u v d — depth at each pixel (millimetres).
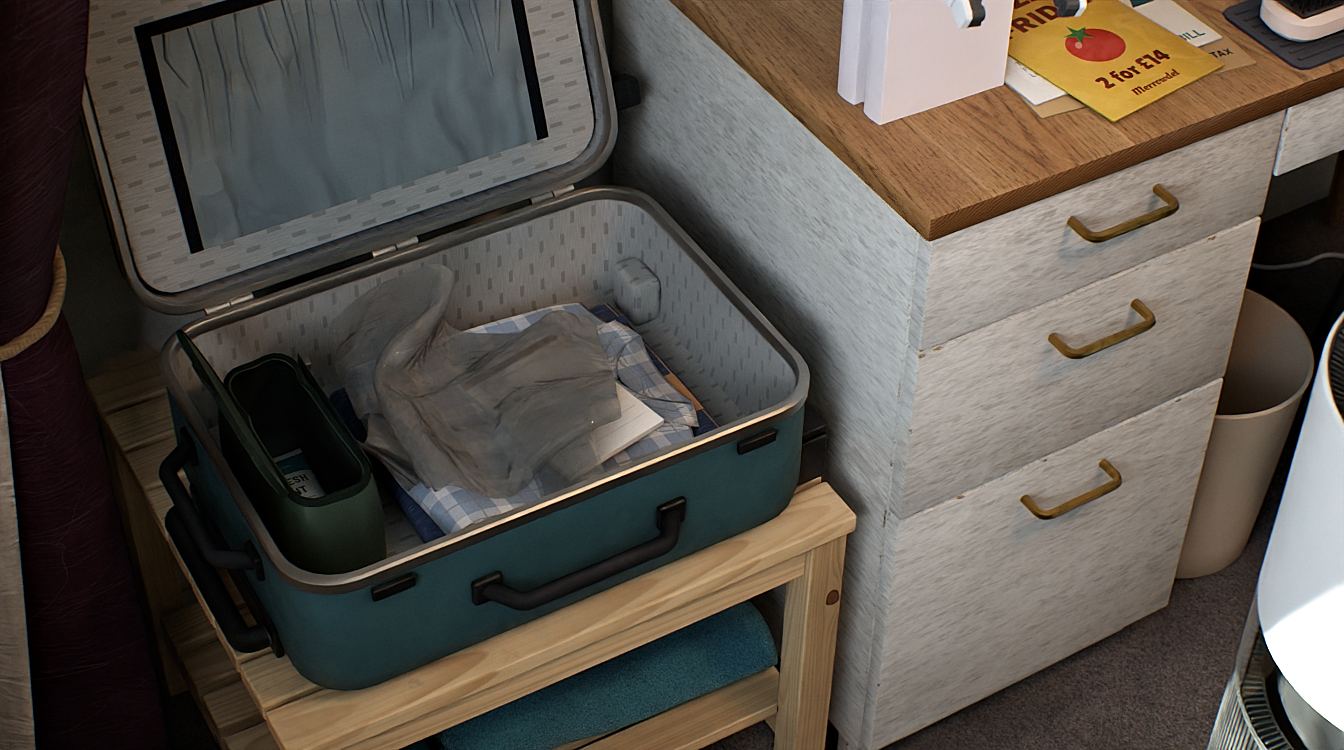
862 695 2060
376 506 1712
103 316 1992
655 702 2027
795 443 1789
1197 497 2279
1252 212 1891
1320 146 1888
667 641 2056
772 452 1770
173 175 1797
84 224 1920
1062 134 1729
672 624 1838
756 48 1819
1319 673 1231
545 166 1970
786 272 1913
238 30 1787
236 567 1665
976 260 1719
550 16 1929
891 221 1717
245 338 1852
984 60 1753
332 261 1869
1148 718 2230
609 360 1906
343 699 1700
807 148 1803
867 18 1706
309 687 1710
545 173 1984
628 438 1783
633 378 1892
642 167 2117
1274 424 2221
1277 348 2342
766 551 1830
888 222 1722
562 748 2034
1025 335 1815
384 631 1648
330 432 1781
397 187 1904
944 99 1756
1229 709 1366
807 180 1821
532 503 1656
